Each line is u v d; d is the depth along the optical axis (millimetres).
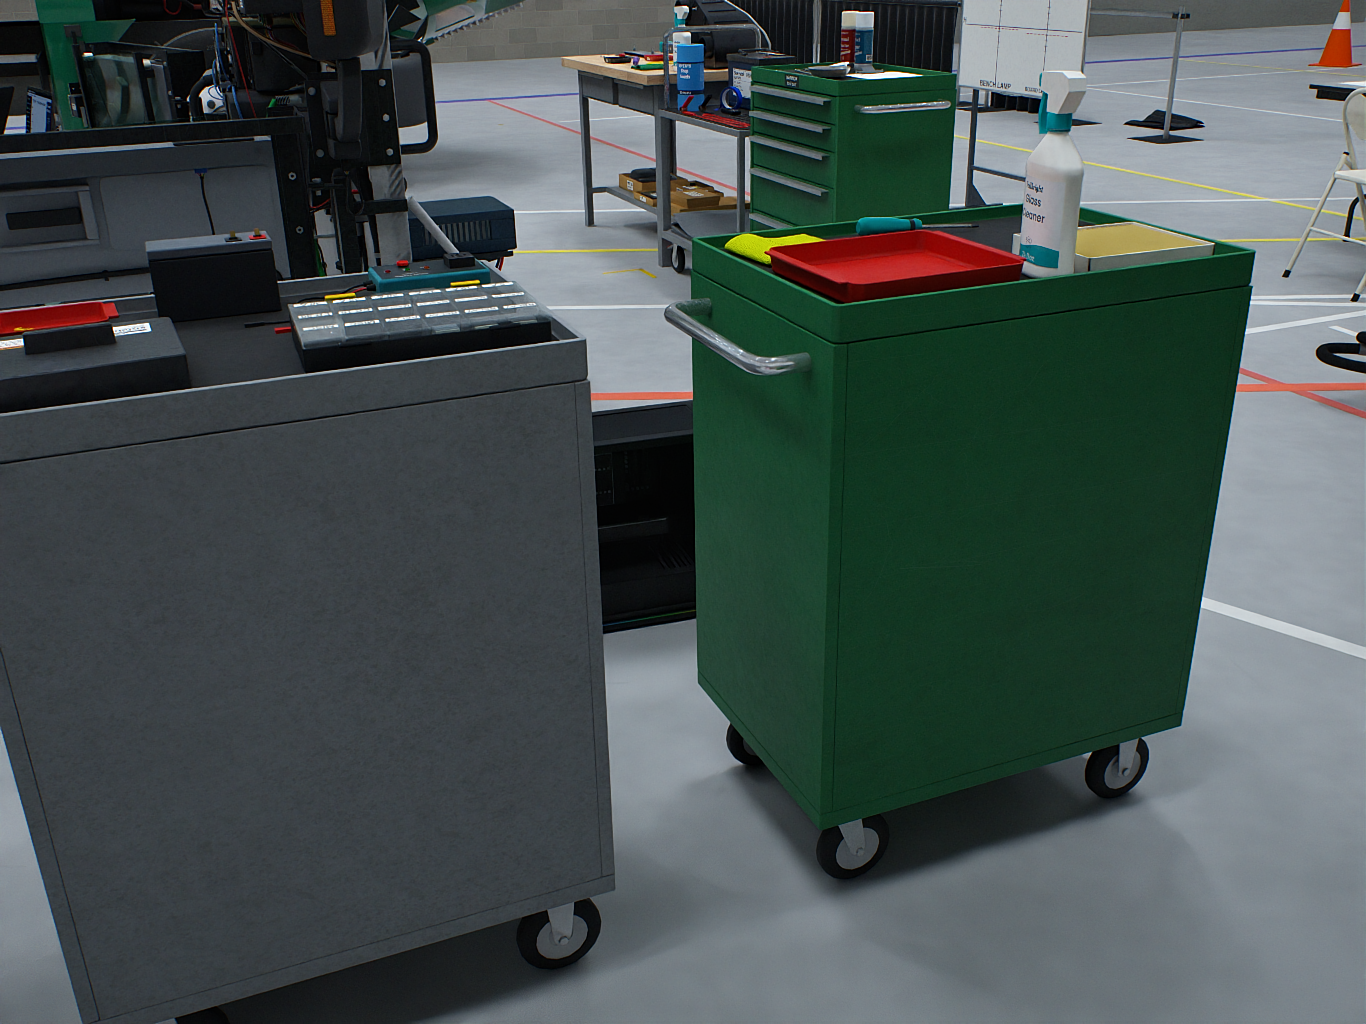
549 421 1483
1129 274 1735
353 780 1557
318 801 1549
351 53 2648
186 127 2738
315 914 1607
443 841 1641
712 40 5694
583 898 1766
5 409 1280
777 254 1774
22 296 2855
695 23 5834
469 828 1649
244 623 1430
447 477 1460
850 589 1748
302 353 1398
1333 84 5805
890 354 1632
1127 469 1867
